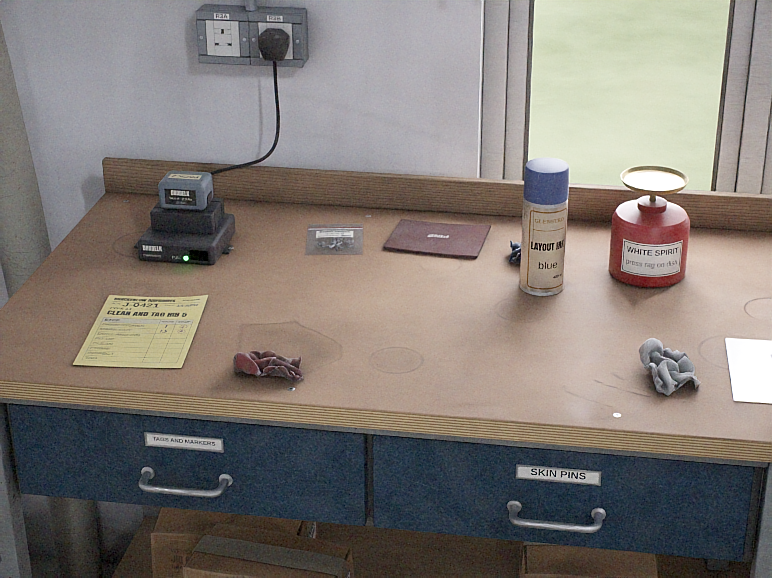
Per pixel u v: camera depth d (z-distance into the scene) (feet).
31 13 8.020
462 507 6.175
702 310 6.719
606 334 6.509
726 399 5.983
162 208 7.295
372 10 7.682
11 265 7.932
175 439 6.268
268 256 7.290
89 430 6.327
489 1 7.704
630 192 7.552
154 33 7.949
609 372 6.194
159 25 7.924
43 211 7.941
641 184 6.831
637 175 6.935
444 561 8.515
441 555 8.568
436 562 8.507
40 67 8.157
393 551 8.606
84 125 8.272
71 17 7.990
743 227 7.532
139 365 6.266
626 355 6.330
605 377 6.155
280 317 6.679
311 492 6.274
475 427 5.877
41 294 6.912
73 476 6.455
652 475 5.944
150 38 7.966
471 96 7.803
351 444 6.127
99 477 6.433
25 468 6.481
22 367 6.264
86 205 8.502
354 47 7.791
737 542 6.019
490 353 6.354
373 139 8.010
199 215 7.214
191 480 6.354
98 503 9.480
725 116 7.807
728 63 7.685
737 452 5.724
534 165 6.668
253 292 6.918
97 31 8.001
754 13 7.538
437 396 6.019
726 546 6.037
